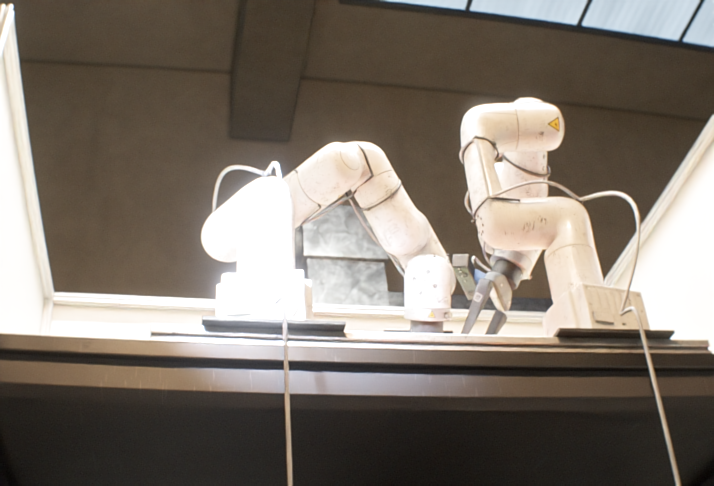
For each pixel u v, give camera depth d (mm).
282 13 6265
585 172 7828
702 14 7431
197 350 1079
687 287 1803
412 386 1115
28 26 7074
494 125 1481
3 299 1553
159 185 6890
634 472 1517
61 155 6880
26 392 1040
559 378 1158
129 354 1059
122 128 7145
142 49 7410
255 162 7193
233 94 7220
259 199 1284
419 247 1550
